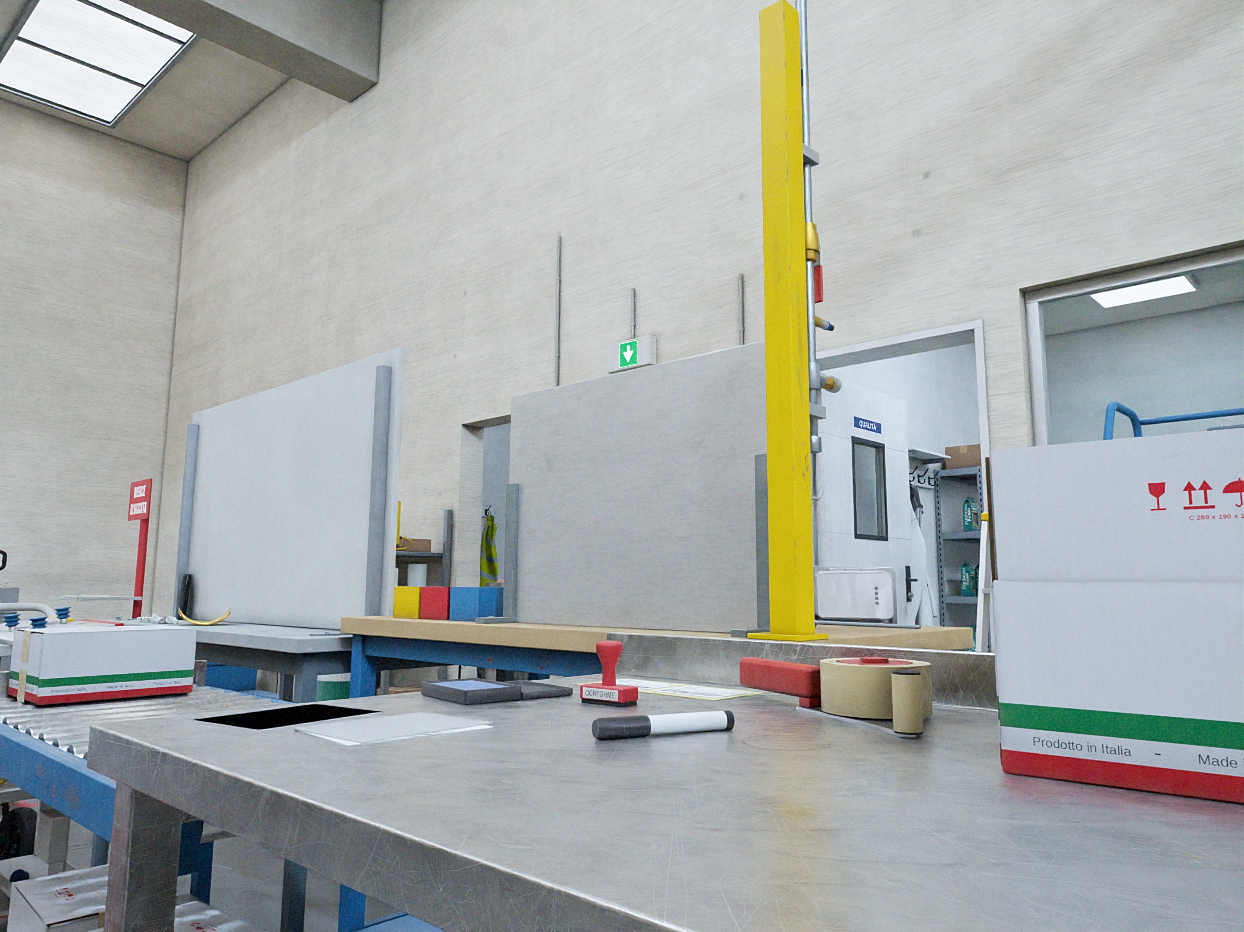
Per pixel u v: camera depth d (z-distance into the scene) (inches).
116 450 379.72
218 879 115.30
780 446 53.12
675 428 63.95
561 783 22.68
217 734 29.80
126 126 382.23
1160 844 17.54
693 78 196.24
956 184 151.02
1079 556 23.54
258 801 22.53
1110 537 23.13
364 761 25.37
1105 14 137.25
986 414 142.68
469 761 25.45
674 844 17.37
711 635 56.08
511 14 247.05
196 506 128.63
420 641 77.57
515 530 74.63
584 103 221.08
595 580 67.84
